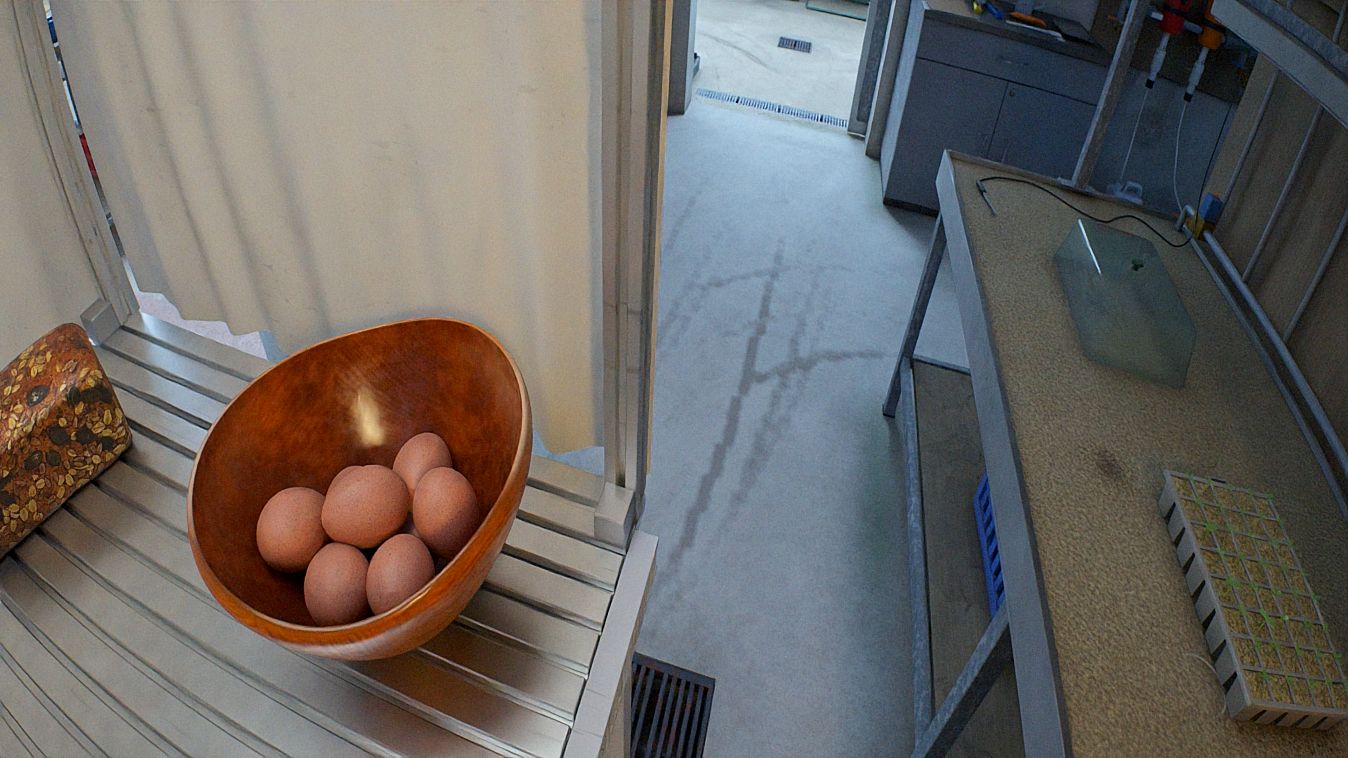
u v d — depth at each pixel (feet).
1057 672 2.373
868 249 9.798
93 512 2.011
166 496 2.108
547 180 1.855
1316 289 3.702
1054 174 9.613
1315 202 3.770
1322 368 3.569
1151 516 3.009
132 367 2.525
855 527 6.209
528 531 2.187
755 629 5.402
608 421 2.054
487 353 1.962
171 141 2.219
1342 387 3.354
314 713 1.721
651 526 6.036
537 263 2.001
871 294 8.967
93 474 2.088
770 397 7.367
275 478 1.789
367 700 1.739
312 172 2.087
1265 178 4.382
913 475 5.710
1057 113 9.144
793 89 14.322
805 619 5.499
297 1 1.776
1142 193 11.025
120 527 1.991
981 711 4.252
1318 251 3.709
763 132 12.485
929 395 6.466
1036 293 4.327
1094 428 3.426
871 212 10.630
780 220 10.159
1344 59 2.330
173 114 2.169
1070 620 2.586
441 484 1.725
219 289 2.589
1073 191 5.604
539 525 2.256
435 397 2.070
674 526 6.057
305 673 1.765
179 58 2.075
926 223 10.561
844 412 7.297
